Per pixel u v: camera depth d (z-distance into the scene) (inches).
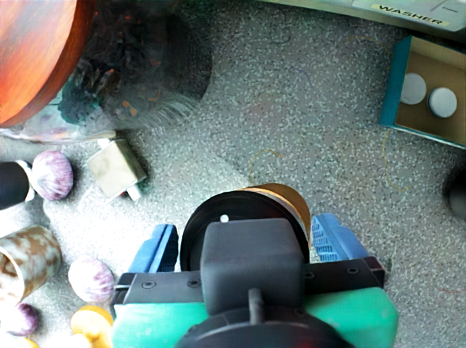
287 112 15.72
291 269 3.53
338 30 15.02
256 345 2.64
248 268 3.52
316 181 15.97
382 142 15.45
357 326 3.50
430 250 15.82
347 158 15.70
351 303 3.76
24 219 17.80
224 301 3.59
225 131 16.09
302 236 6.89
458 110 14.79
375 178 15.68
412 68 14.80
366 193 15.81
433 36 14.56
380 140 15.45
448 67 14.59
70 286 18.01
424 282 16.04
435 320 16.23
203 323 3.33
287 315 3.24
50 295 18.26
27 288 14.46
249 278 3.54
